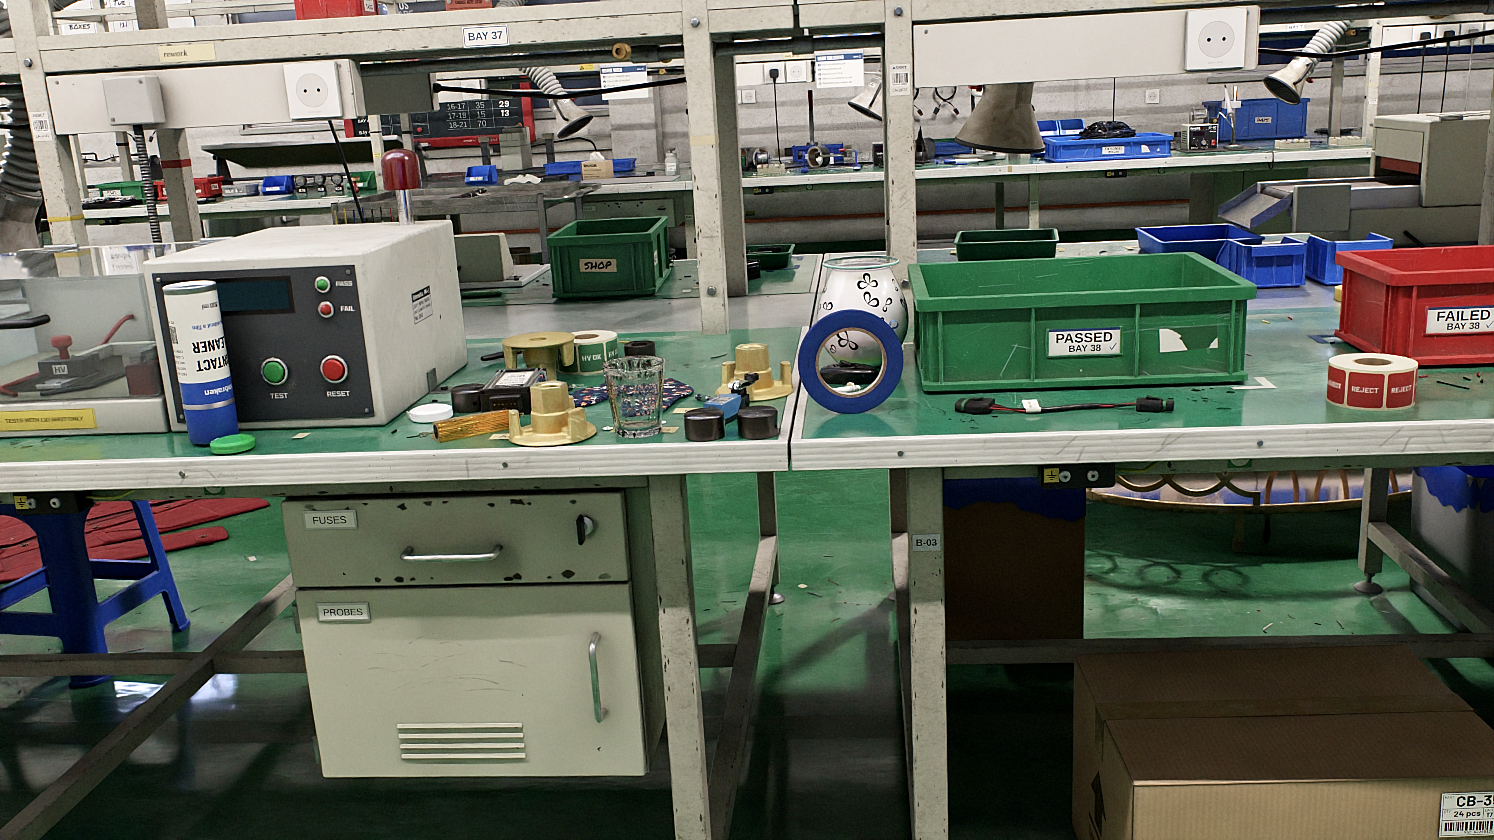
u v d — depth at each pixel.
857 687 2.564
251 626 2.622
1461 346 1.562
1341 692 1.823
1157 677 1.897
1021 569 2.601
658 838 2.089
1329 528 3.271
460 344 1.866
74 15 5.584
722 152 2.316
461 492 1.536
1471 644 2.252
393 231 1.720
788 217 8.282
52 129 2.027
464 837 2.122
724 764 1.975
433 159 8.393
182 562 3.486
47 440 1.591
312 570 1.556
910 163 1.933
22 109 2.512
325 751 1.620
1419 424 1.345
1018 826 2.067
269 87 1.981
